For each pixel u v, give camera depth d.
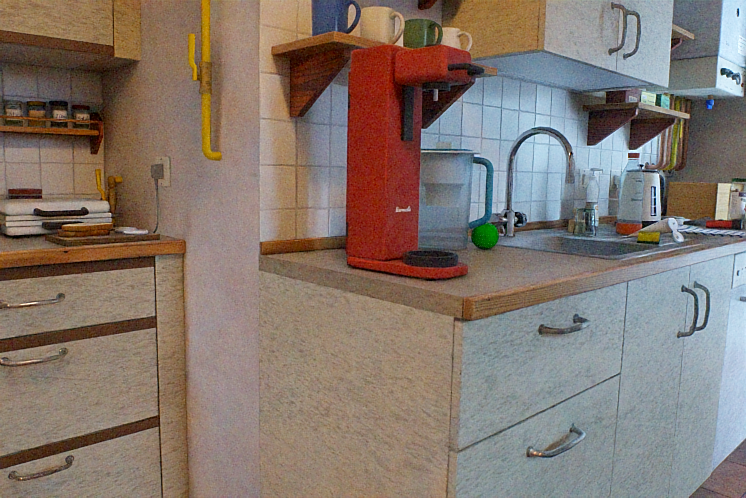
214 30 1.429
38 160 1.868
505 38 1.542
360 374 1.130
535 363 1.111
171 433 1.656
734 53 2.550
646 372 1.490
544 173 2.137
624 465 1.459
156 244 1.551
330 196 1.475
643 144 2.549
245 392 1.441
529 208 2.091
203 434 1.619
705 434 1.896
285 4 1.329
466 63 1.017
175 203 1.641
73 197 1.952
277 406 1.344
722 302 1.867
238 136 1.382
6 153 1.804
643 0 1.820
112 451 1.545
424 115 1.629
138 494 1.606
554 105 2.136
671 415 1.653
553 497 1.219
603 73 1.832
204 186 1.515
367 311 1.103
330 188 1.473
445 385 0.979
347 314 1.145
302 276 1.241
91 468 1.511
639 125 2.546
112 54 1.679
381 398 1.093
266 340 1.357
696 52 2.486
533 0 1.476
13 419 1.374
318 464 1.247
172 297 1.618
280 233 1.385
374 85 1.128
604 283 1.229
